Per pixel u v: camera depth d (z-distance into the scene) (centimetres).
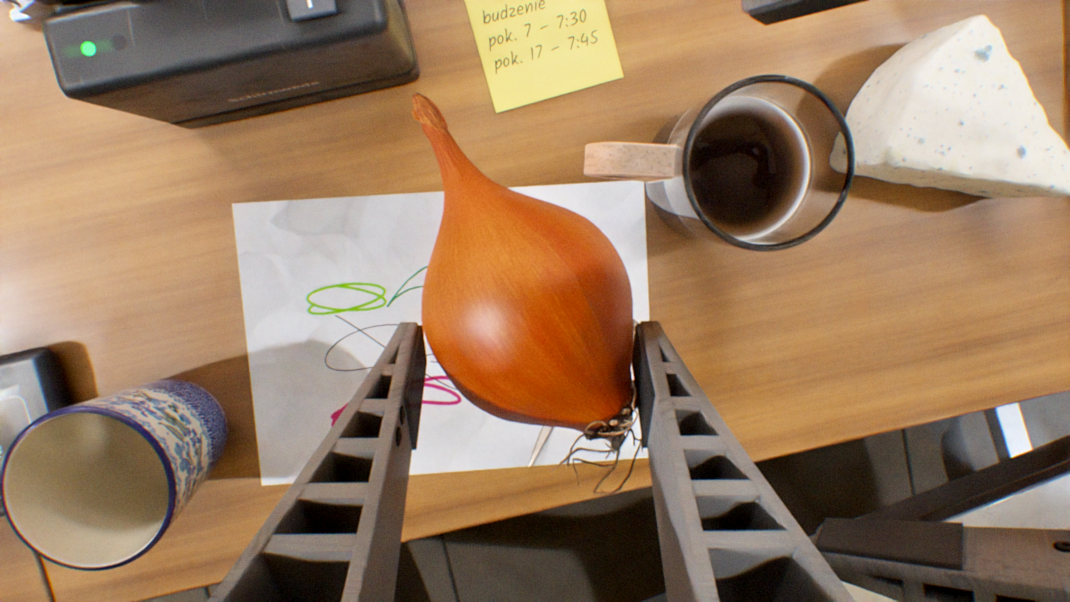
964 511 59.0
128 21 29.3
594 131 43.0
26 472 35.6
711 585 10.9
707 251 44.2
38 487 36.4
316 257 43.1
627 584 127.2
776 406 45.5
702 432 14.1
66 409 34.0
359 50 31.9
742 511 12.6
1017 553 12.3
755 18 12.6
